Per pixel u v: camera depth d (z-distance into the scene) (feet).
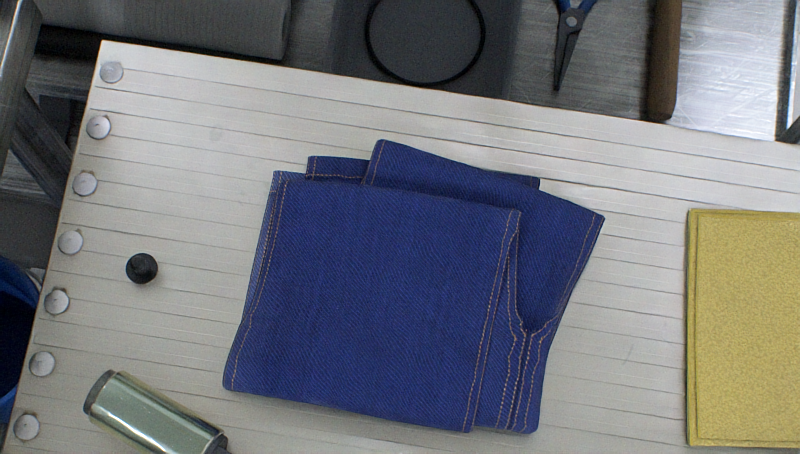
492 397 2.133
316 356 2.145
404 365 2.134
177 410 2.105
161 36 3.290
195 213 2.307
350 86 2.383
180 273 2.277
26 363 2.228
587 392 2.227
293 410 2.209
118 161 2.335
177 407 2.113
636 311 2.267
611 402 2.220
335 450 2.193
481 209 2.208
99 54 2.395
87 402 2.106
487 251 2.207
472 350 2.153
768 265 2.264
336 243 2.231
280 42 3.279
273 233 2.268
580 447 2.198
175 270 2.279
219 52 3.331
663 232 2.311
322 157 2.328
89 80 3.377
